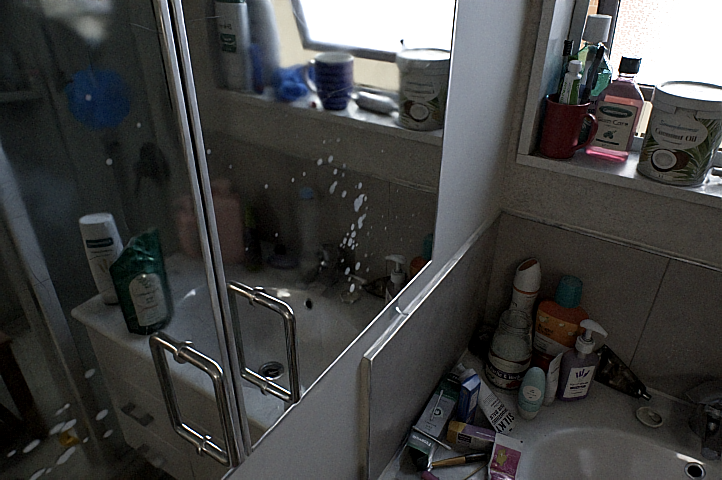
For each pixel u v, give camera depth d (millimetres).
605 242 958
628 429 957
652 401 1014
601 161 942
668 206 881
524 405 956
